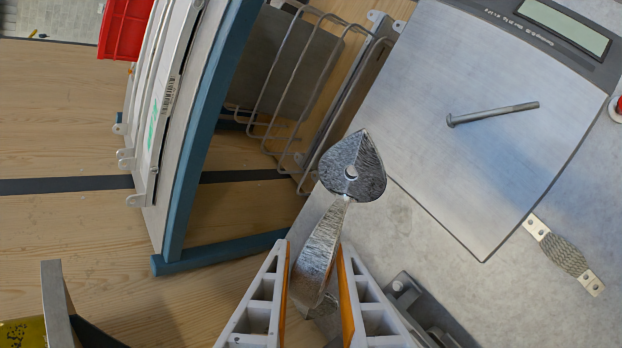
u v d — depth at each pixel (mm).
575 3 211
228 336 65
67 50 1062
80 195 527
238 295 547
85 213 500
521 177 233
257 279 87
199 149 365
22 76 715
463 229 279
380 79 348
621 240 192
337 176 111
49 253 380
